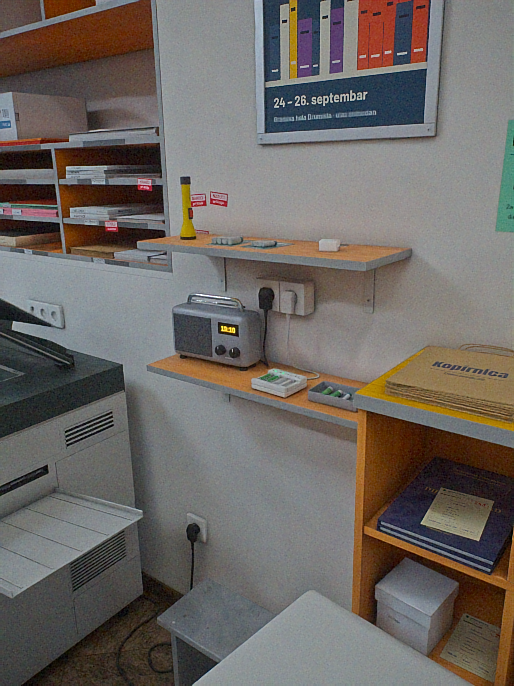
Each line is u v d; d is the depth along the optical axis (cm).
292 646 88.8
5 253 233.7
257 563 185.1
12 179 218.7
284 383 138.7
